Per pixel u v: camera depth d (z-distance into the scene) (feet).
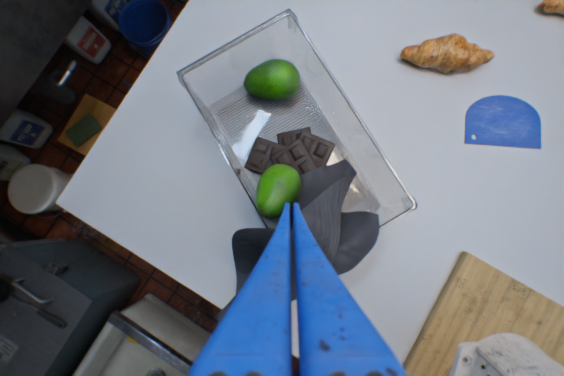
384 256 1.427
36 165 3.660
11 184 3.641
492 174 1.454
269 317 0.208
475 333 1.330
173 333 3.511
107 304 3.429
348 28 1.566
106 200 1.504
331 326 0.196
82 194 1.512
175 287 4.097
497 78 1.508
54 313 2.986
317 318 0.205
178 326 3.707
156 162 1.518
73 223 4.245
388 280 1.414
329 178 1.346
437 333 1.335
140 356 3.787
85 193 1.512
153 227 1.480
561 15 1.535
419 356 1.326
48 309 2.992
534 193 1.437
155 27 4.361
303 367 0.175
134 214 1.491
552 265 1.397
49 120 4.435
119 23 3.800
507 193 1.442
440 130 1.488
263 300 0.229
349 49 1.552
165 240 1.471
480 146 1.472
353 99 1.521
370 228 1.096
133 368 3.774
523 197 1.437
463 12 1.554
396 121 1.500
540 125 1.467
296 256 0.321
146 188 1.504
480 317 1.336
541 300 1.336
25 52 2.304
